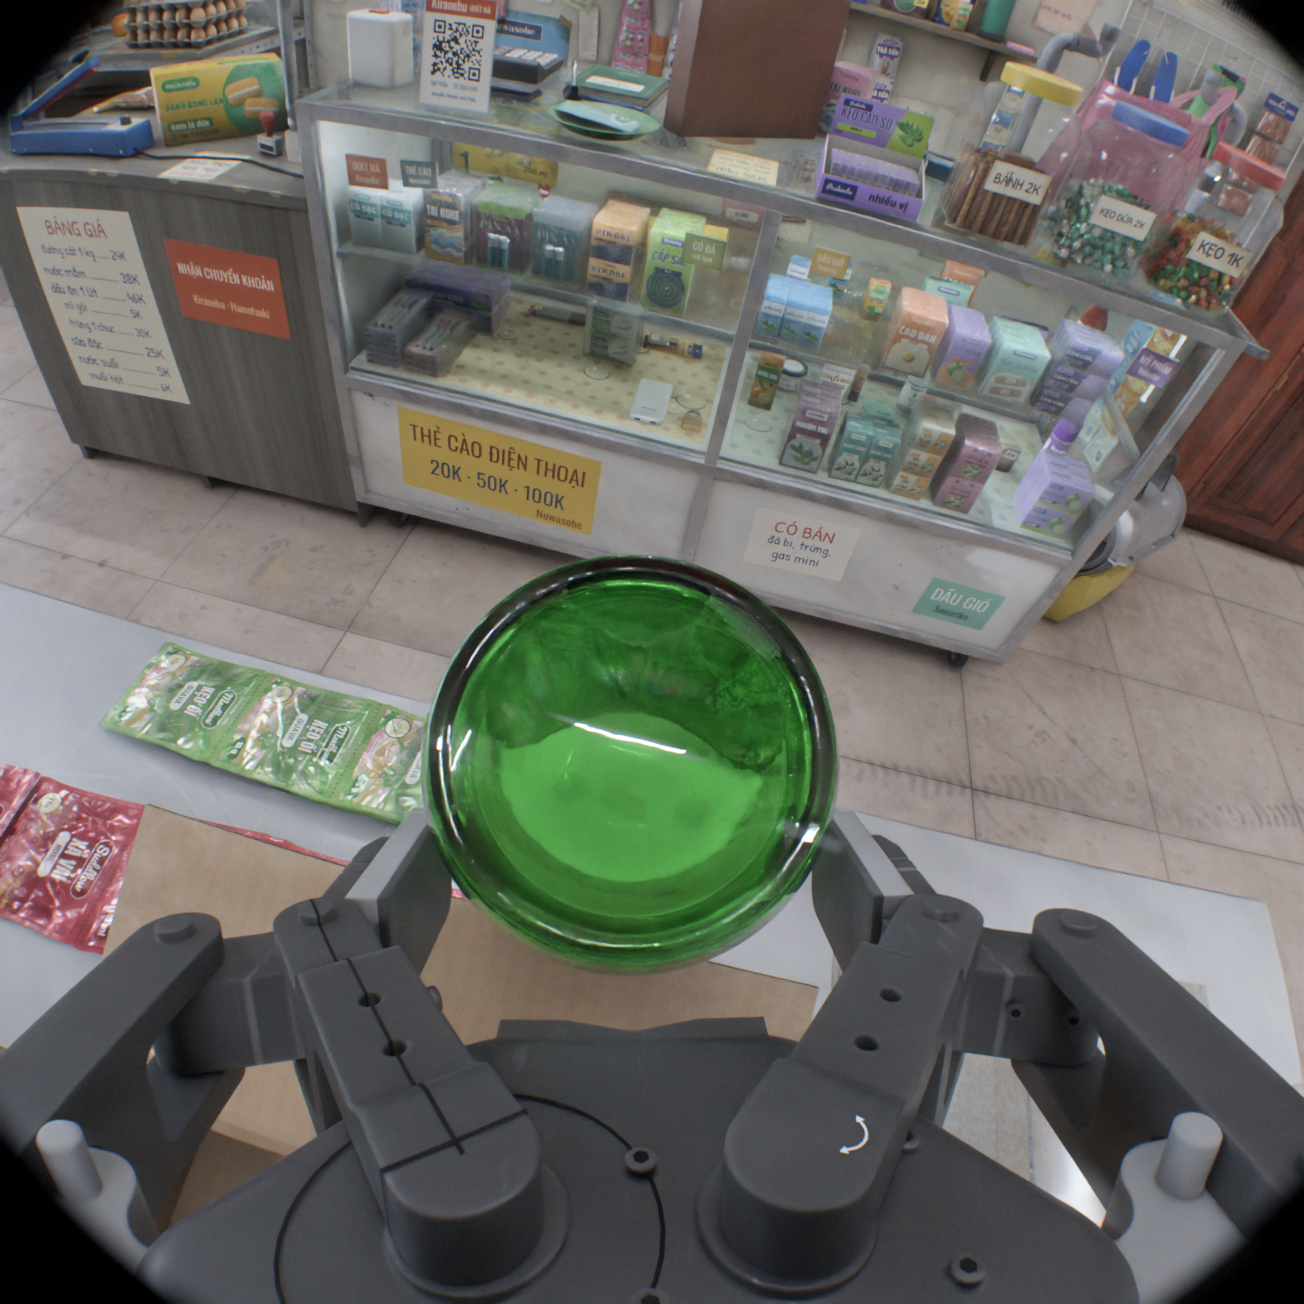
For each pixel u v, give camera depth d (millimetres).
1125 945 93
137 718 485
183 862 252
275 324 1306
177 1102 85
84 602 1427
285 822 474
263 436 1520
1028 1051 97
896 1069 66
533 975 251
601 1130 66
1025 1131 419
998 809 1482
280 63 1219
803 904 499
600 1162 62
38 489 1604
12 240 1234
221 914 249
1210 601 2082
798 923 490
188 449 1587
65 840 431
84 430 1599
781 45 1051
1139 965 89
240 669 527
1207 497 2165
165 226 1184
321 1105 77
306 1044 80
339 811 486
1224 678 1869
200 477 1716
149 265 1248
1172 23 1639
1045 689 1726
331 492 1609
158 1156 74
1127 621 1947
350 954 91
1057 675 1764
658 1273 51
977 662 1746
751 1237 50
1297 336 1797
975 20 1773
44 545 1502
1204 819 1549
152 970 84
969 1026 99
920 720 1600
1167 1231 56
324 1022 70
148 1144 73
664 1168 61
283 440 1518
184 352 1386
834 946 132
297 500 1719
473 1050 76
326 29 2042
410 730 511
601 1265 51
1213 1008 489
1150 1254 54
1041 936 97
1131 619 1956
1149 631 1937
